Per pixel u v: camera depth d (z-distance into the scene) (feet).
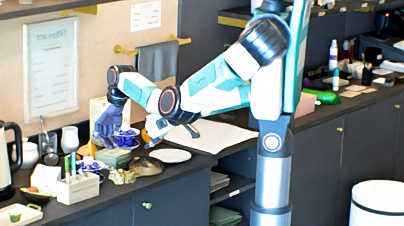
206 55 12.852
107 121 9.989
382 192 12.784
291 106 8.669
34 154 10.247
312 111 12.811
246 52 8.112
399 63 15.311
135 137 10.939
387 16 15.842
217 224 11.668
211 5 12.704
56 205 9.303
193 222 10.819
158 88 9.205
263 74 8.542
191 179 10.615
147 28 11.894
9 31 10.184
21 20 10.282
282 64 8.530
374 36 15.826
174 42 11.924
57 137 11.022
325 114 12.713
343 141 13.164
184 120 8.883
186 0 12.278
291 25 8.336
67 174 9.408
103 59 11.420
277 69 8.505
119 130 10.106
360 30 16.015
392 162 14.554
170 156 10.773
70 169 10.313
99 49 11.329
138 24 11.749
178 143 11.304
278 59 8.478
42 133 10.648
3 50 10.177
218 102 10.352
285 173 9.043
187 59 12.555
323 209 13.133
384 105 13.928
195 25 12.532
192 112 8.840
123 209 9.821
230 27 13.136
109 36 11.413
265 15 8.369
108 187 9.827
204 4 12.584
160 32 12.121
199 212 10.867
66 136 10.742
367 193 12.755
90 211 9.325
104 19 11.283
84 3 10.111
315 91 13.204
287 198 9.171
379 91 14.017
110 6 11.313
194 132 10.593
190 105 8.701
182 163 10.620
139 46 11.869
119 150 10.449
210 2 12.673
